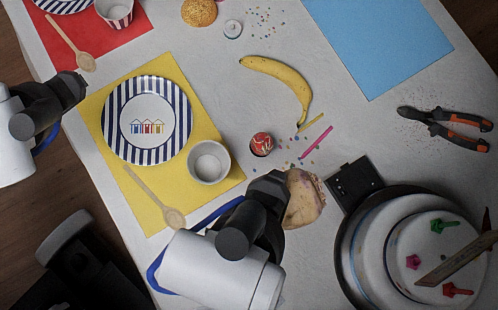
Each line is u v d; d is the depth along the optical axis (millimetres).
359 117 1201
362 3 1289
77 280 1594
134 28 1287
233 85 1237
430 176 1151
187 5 1272
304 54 1255
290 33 1274
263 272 591
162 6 1308
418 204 994
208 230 685
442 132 1162
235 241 583
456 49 1246
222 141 1190
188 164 1096
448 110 1198
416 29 1262
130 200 1153
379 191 1086
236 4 1304
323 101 1217
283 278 592
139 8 1303
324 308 1069
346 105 1211
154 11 1304
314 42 1264
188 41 1276
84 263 1591
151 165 1163
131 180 1167
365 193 1113
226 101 1225
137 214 1143
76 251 1624
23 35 1294
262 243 655
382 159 1168
